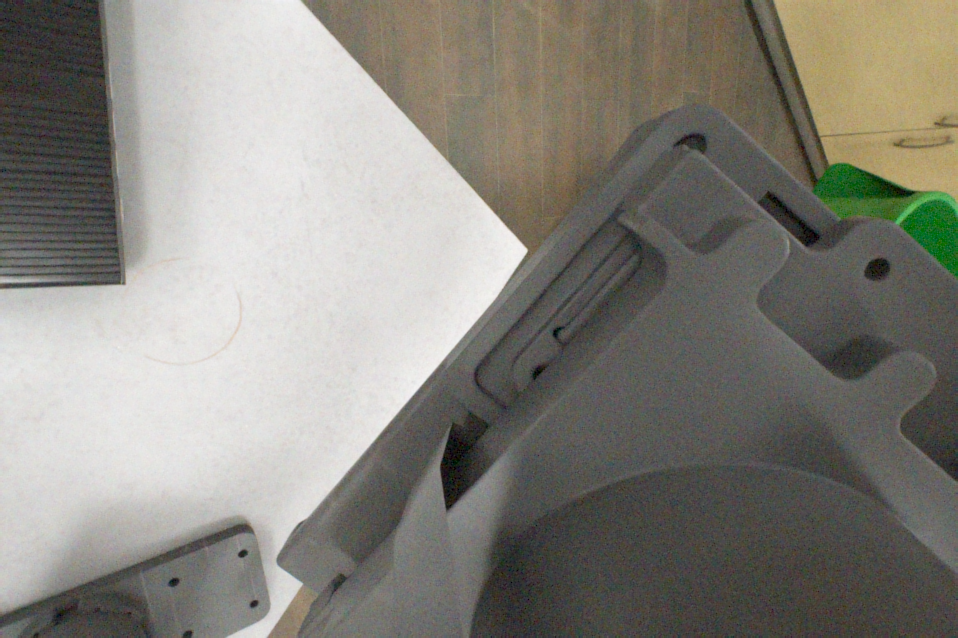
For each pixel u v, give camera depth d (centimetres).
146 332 28.9
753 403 5.3
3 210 21.8
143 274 28.2
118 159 26.6
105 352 28.0
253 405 32.9
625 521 5.1
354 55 109.6
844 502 5.1
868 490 5.5
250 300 31.5
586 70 144.3
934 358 5.6
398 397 38.6
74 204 23.1
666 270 5.1
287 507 35.6
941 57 152.4
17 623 27.4
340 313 34.9
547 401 5.7
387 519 9.0
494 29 126.2
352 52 109.3
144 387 29.4
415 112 119.6
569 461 5.7
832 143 198.5
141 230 27.7
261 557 35.3
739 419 5.4
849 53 166.7
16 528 27.4
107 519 29.7
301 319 33.5
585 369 5.4
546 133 141.2
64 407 27.5
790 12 166.6
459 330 40.4
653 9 153.3
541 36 134.0
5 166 21.6
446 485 6.8
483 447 6.5
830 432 5.3
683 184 5.3
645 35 153.7
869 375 5.1
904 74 162.4
